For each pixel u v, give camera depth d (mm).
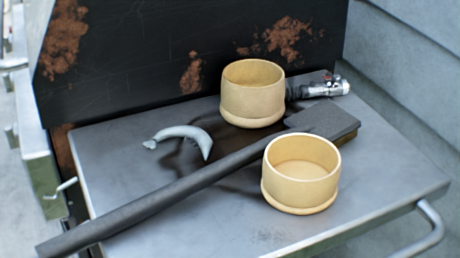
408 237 922
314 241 487
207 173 527
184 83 676
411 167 578
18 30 981
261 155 558
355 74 983
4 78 877
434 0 712
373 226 524
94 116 640
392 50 849
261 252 472
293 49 727
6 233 1579
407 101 838
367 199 533
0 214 1655
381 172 571
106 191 540
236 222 506
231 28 660
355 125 603
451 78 727
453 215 782
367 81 951
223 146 611
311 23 714
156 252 470
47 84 583
